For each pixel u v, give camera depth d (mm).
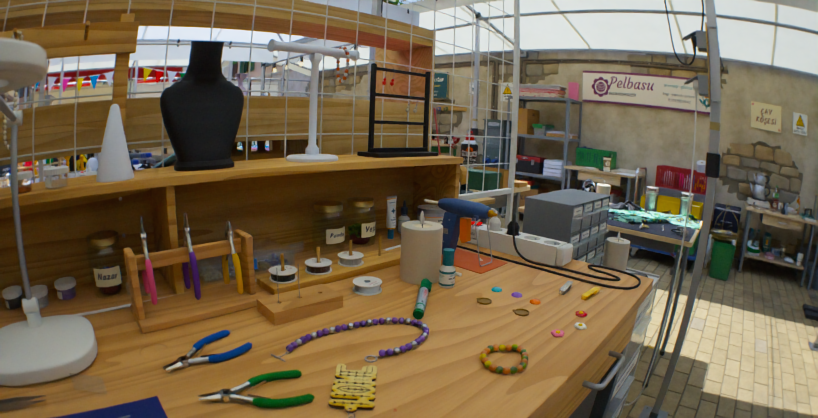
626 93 4183
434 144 5486
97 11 617
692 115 3678
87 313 497
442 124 6197
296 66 7783
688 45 3359
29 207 508
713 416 1238
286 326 570
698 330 2027
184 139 649
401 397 424
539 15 3947
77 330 403
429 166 1165
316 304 613
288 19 962
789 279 2717
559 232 1005
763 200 2950
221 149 691
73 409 292
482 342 552
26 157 559
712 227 3413
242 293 640
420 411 400
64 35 480
